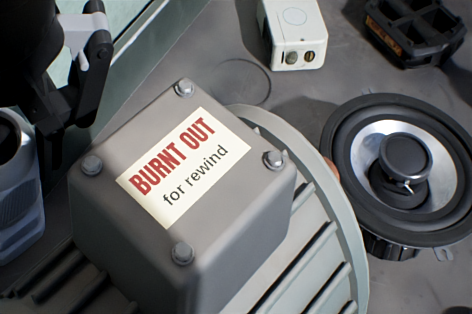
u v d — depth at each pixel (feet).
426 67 2.359
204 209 1.033
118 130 1.125
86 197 1.053
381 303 1.782
